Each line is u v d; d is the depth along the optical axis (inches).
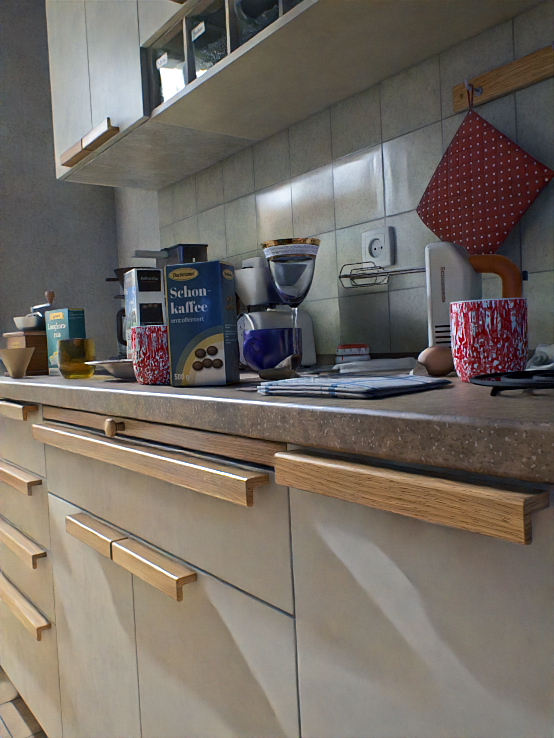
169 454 31.67
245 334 46.24
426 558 19.42
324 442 21.71
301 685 24.93
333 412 21.26
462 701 18.66
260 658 27.16
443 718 19.28
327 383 24.69
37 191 86.26
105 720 42.85
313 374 39.76
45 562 51.81
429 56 46.06
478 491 16.43
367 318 53.07
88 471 42.51
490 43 42.34
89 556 43.38
